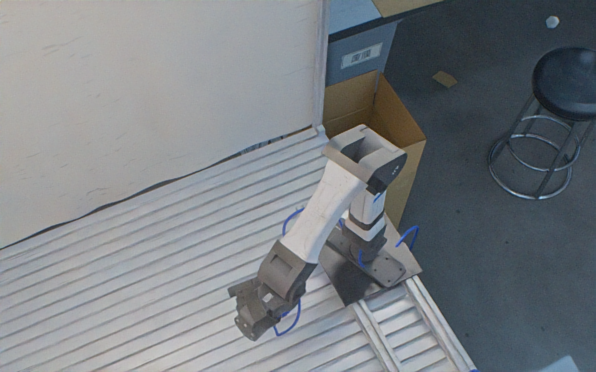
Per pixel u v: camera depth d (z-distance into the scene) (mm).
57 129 1179
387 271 1273
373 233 1138
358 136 916
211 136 1389
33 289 1344
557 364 2137
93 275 1367
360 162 873
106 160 1305
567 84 2027
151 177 1430
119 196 1427
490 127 2614
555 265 2309
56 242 1395
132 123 1257
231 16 1133
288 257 947
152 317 1310
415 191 2486
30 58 1021
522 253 2338
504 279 2293
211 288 1326
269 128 1463
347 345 1254
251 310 989
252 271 1340
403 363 1244
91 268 1361
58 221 1411
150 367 1251
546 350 2162
